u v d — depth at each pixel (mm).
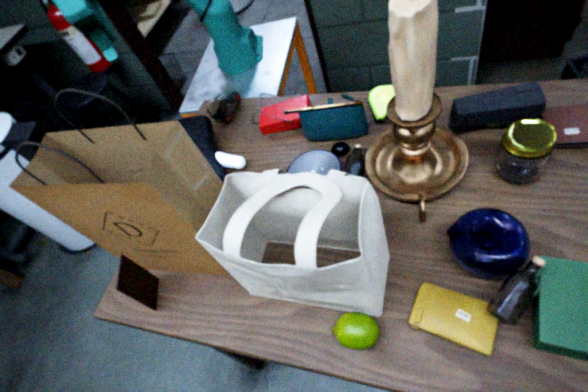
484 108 683
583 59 1530
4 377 1672
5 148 1483
